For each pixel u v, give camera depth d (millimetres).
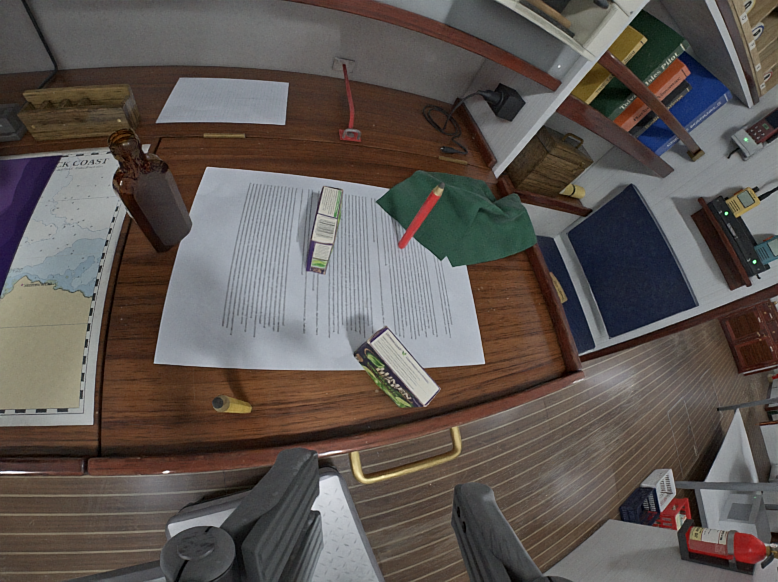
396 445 1045
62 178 274
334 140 478
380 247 411
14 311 199
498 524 65
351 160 469
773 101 401
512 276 484
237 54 467
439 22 304
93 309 242
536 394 369
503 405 345
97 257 263
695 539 663
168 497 696
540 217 1062
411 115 601
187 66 448
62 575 446
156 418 231
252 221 359
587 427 1396
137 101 371
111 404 216
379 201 445
